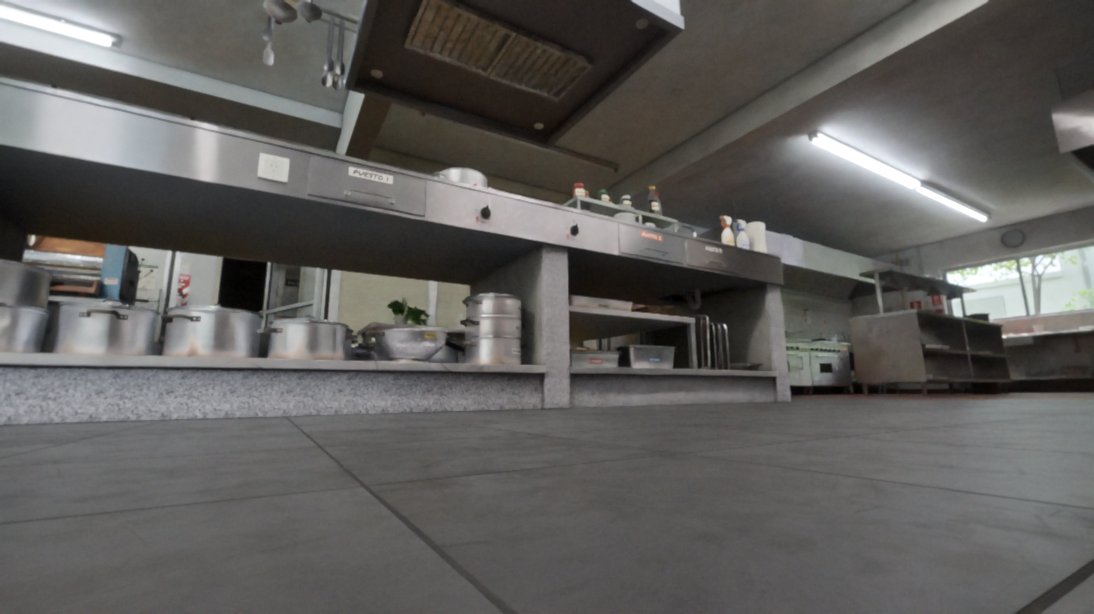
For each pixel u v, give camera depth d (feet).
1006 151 18.155
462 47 8.590
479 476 1.156
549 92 9.820
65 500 0.938
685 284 9.456
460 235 6.411
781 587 0.479
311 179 5.206
